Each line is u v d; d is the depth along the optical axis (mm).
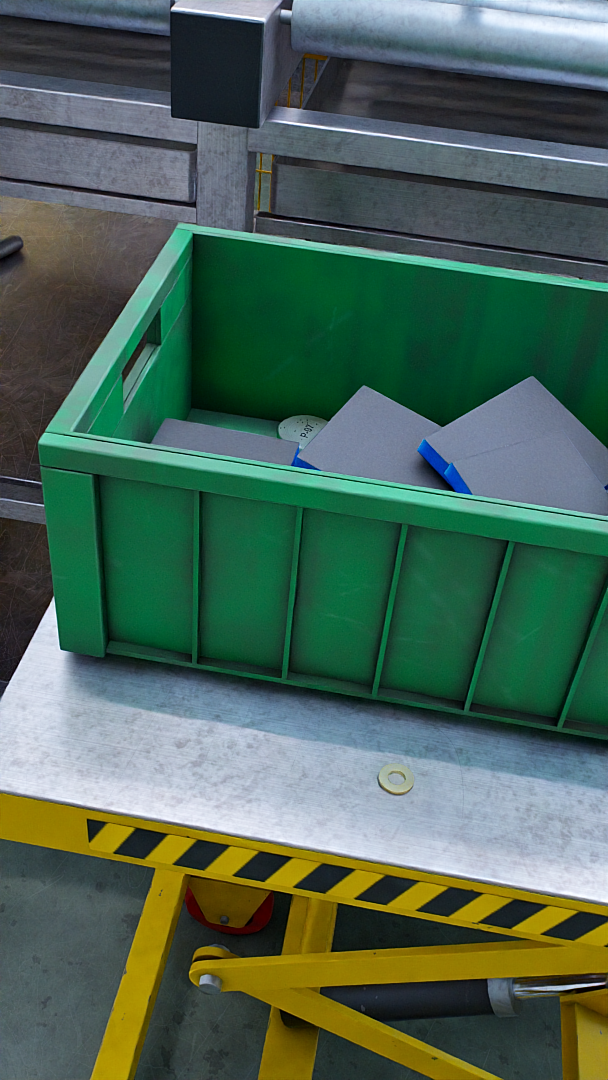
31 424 1306
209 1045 1361
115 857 604
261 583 599
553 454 697
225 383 841
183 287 761
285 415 851
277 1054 1178
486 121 1220
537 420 730
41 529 1719
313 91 1119
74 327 1502
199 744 614
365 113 1209
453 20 813
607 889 560
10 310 1526
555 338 769
